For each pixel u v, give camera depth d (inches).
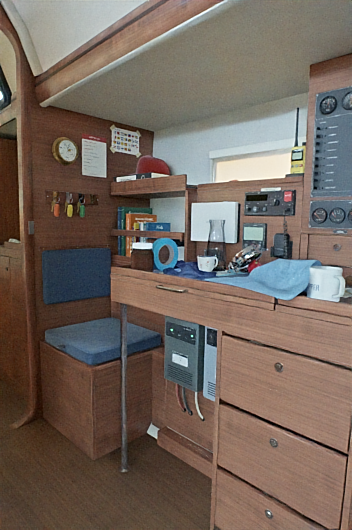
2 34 66.01
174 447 61.65
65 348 63.91
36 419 71.85
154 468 58.36
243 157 67.69
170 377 59.29
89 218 75.99
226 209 59.28
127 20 45.16
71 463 58.95
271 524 37.24
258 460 37.79
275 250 54.11
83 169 73.73
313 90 49.48
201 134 76.04
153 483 54.88
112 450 62.66
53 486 53.54
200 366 55.32
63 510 49.00
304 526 34.55
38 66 63.36
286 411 35.03
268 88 58.75
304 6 36.60
